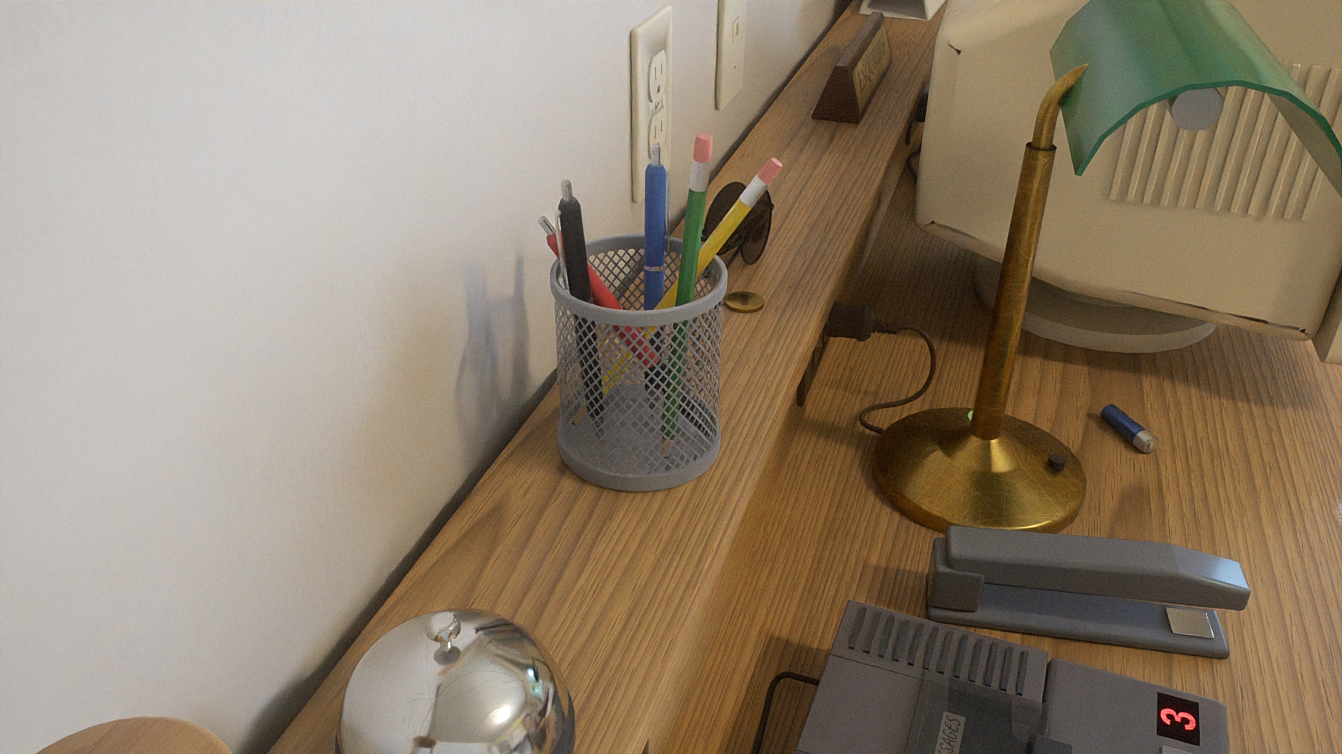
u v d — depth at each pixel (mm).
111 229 308
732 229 510
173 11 316
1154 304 873
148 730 252
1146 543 658
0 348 280
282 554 416
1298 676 646
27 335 287
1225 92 778
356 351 441
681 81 797
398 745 359
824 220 803
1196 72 542
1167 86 539
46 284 290
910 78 1096
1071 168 834
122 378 322
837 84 967
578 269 498
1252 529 759
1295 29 746
